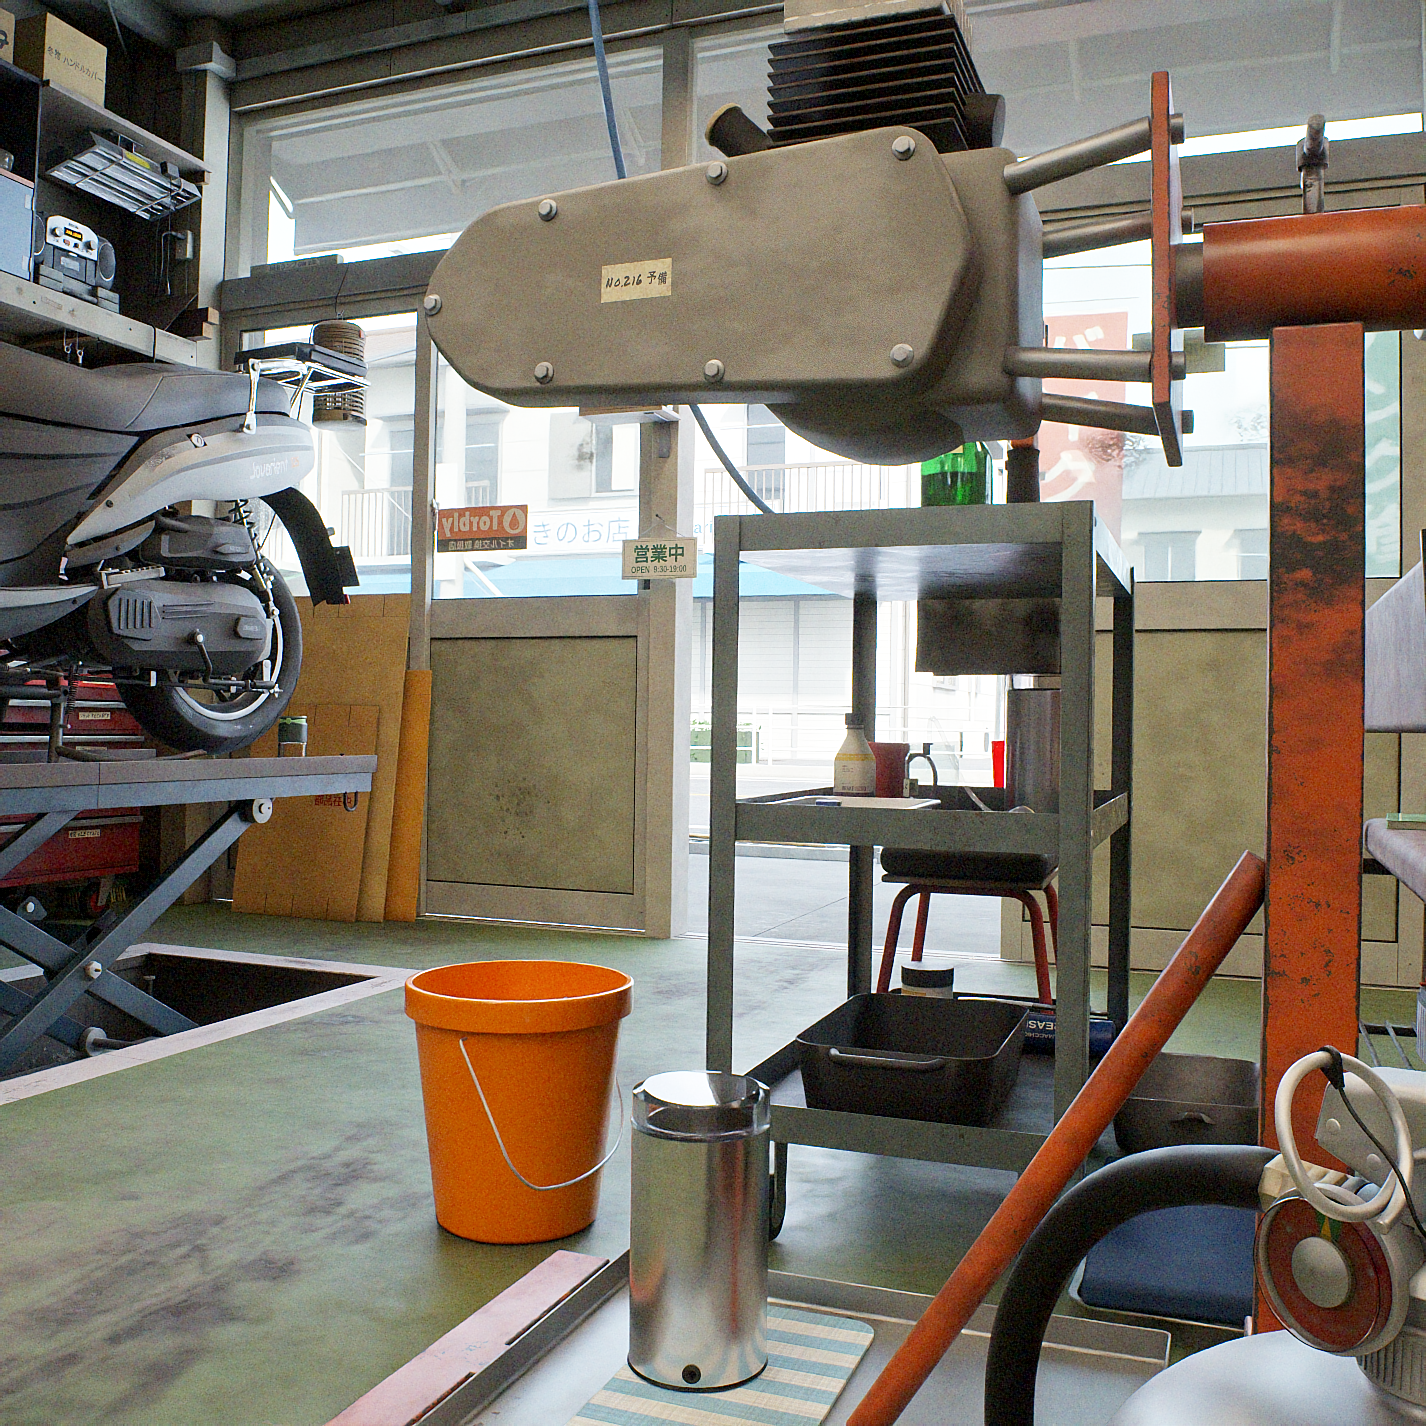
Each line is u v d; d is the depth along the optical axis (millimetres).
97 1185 1621
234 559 2714
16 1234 1455
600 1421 846
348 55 4028
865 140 747
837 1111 1416
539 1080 1453
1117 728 1889
